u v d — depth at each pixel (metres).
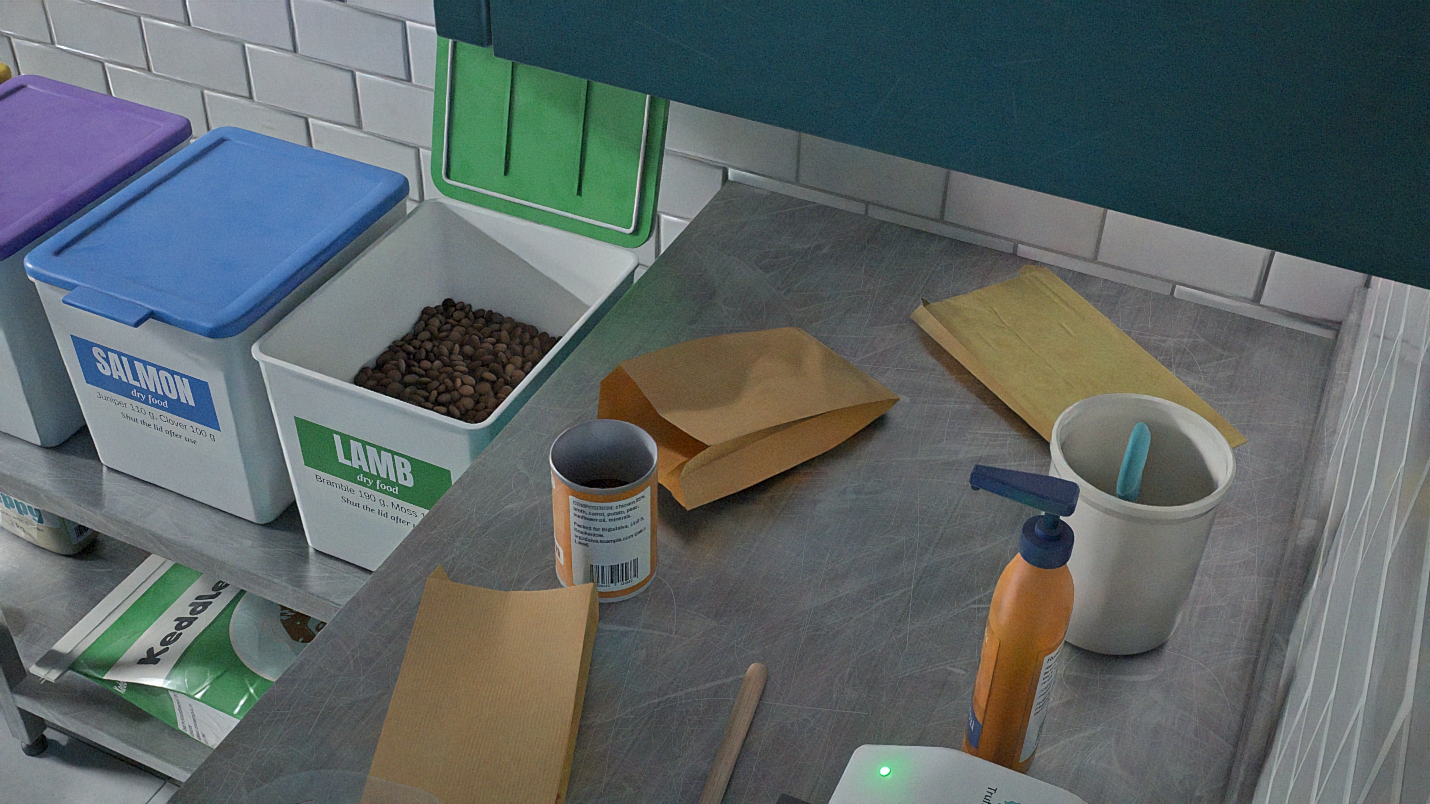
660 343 1.346
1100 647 1.071
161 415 1.518
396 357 1.569
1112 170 0.370
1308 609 0.935
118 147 1.637
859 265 1.451
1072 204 1.416
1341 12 0.326
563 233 1.552
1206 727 1.029
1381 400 0.879
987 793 0.854
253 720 1.010
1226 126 0.351
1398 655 0.520
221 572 1.541
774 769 0.992
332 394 1.370
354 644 1.064
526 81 1.509
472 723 0.955
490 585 1.112
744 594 1.113
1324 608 0.834
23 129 1.662
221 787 0.967
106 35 1.836
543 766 0.934
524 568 1.127
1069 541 0.887
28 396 1.596
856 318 1.384
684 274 1.430
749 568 1.134
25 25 1.888
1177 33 0.344
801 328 1.369
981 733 0.964
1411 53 0.325
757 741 1.009
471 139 1.559
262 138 1.654
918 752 0.885
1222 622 1.105
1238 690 1.055
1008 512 1.189
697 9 0.393
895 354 1.344
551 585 1.114
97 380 1.530
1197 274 1.402
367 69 1.689
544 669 0.977
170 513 1.577
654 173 1.489
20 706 2.009
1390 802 0.450
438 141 1.576
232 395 1.448
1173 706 1.042
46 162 1.609
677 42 0.402
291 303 1.472
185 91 1.833
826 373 1.267
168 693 1.879
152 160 1.635
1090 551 1.024
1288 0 0.329
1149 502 1.114
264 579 1.514
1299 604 1.012
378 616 1.085
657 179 1.492
